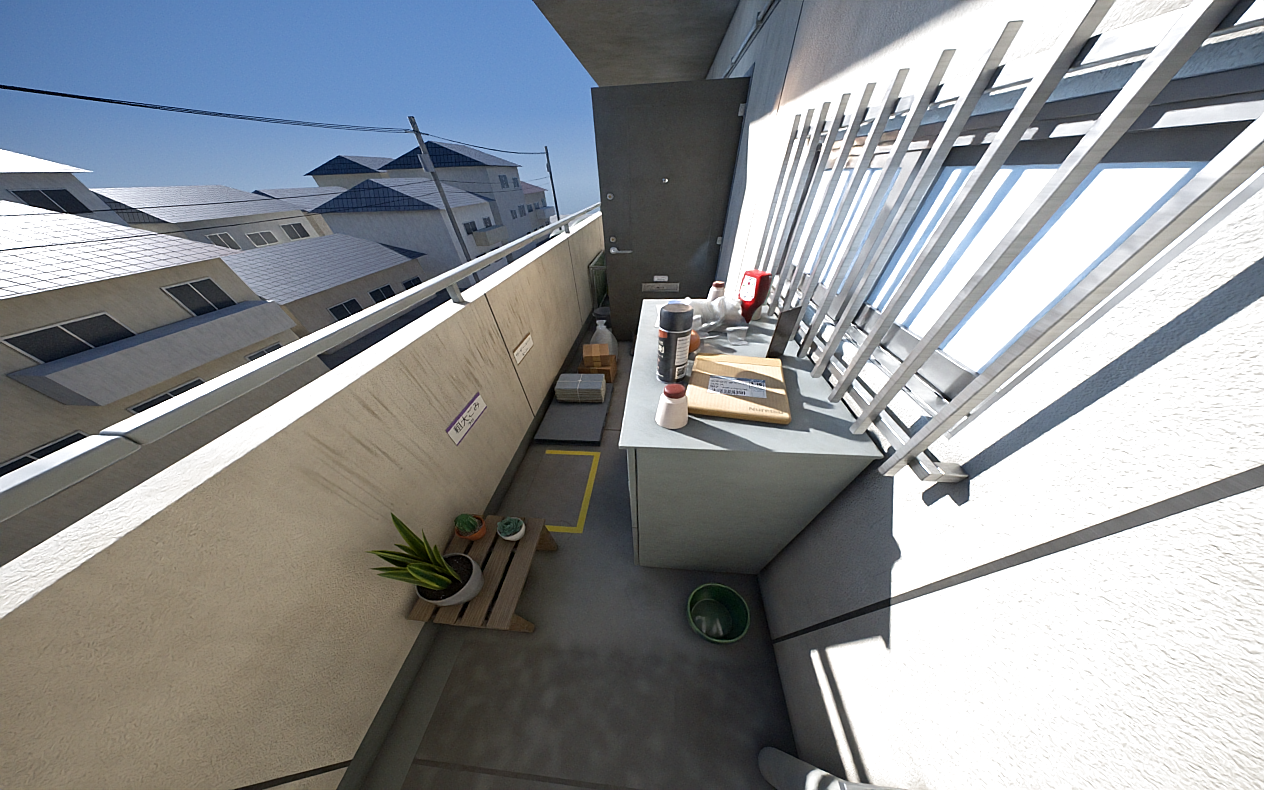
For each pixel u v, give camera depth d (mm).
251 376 592
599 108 1785
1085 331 315
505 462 1573
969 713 412
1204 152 290
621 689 974
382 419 850
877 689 575
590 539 1378
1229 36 241
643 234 2260
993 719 383
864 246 703
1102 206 363
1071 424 323
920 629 490
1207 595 241
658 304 1237
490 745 886
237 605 565
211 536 528
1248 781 221
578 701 955
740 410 643
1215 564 238
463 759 867
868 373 635
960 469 432
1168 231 228
